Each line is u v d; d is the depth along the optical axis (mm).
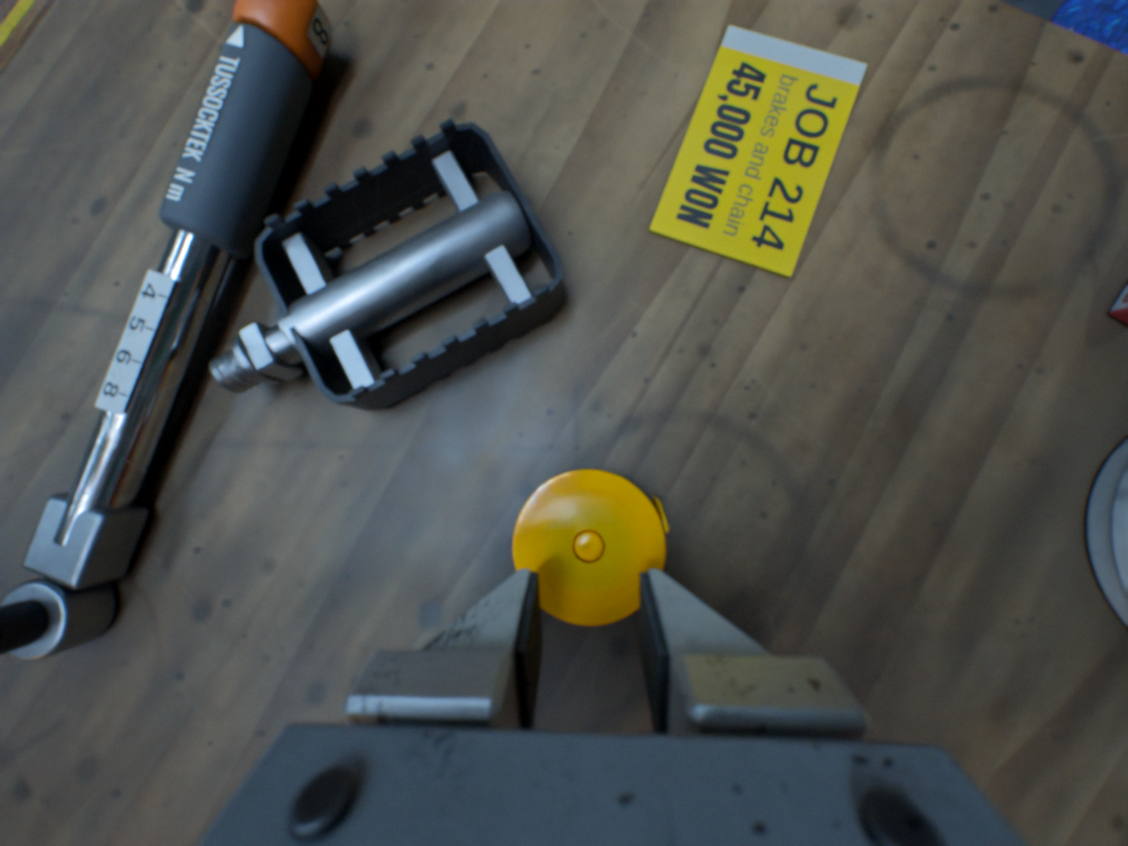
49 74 170
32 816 141
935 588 133
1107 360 137
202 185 133
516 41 160
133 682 144
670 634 74
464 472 145
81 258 161
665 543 126
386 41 163
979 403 138
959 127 148
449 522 144
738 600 136
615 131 154
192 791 139
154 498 150
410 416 148
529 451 144
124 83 167
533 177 154
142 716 142
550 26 160
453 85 160
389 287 129
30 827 141
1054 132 146
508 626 78
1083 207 143
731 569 137
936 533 135
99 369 156
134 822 139
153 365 137
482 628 78
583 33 159
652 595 88
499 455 145
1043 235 142
